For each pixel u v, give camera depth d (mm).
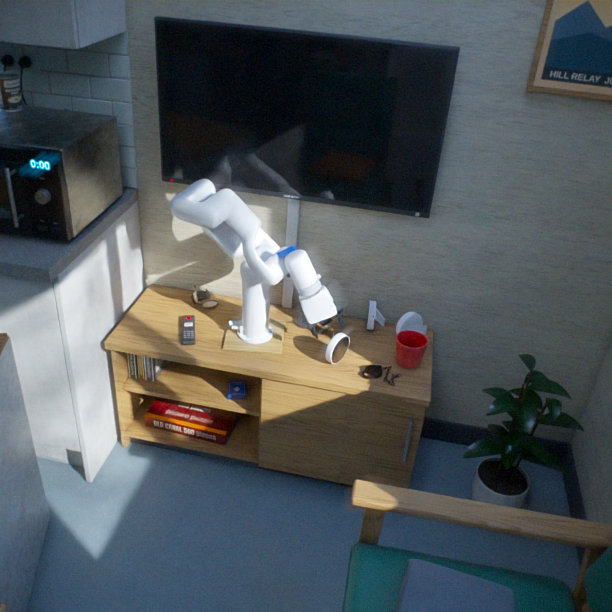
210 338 2230
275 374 2092
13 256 1847
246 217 1980
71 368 2033
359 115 1947
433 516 1544
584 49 1777
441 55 1811
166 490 2310
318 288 1991
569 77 1822
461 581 1462
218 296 2465
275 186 2125
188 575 2024
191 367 2455
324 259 2305
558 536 1505
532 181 2007
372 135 1971
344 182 2068
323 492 2348
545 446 2518
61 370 2047
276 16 1911
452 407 2527
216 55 1942
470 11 1796
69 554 2059
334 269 2317
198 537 2148
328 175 2067
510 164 1994
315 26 1903
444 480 2431
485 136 1966
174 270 2464
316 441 2225
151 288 2484
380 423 2123
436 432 2594
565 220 2049
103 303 2183
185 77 1997
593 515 2125
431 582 1442
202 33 1916
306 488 2359
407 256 2231
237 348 2176
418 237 2186
